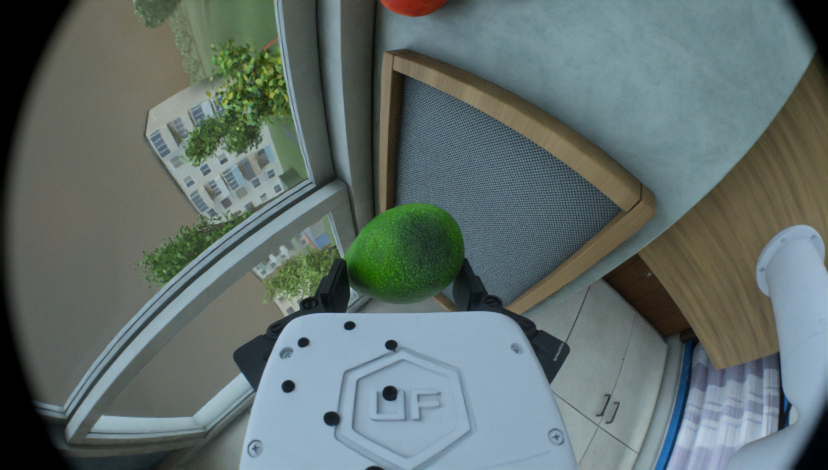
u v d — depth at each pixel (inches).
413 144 11.85
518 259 11.66
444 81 7.62
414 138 11.53
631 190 5.52
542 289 10.62
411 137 11.62
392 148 12.63
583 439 27.52
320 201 15.86
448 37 7.49
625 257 7.90
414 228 4.98
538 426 2.00
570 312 41.08
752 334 6.10
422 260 4.88
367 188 18.47
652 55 3.67
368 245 5.28
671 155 4.84
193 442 15.23
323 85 11.51
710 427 15.16
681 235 8.96
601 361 35.96
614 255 8.26
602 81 5.21
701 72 2.87
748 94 2.02
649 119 4.82
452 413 2.20
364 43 9.48
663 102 4.22
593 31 4.41
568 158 6.42
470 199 11.53
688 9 2.08
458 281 6.10
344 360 2.72
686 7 2.08
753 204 4.90
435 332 3.30
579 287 10.55
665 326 40.55
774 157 3.19
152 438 8.93
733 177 5.43
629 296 45.61
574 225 8.34
